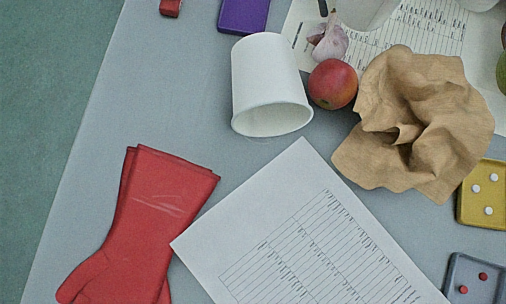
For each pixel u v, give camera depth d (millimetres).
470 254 508
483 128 463
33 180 1390
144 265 475
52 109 1450
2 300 1296
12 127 1430
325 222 509
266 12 562
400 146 534
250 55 476
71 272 487
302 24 573
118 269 473
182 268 493
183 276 491
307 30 571
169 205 491
